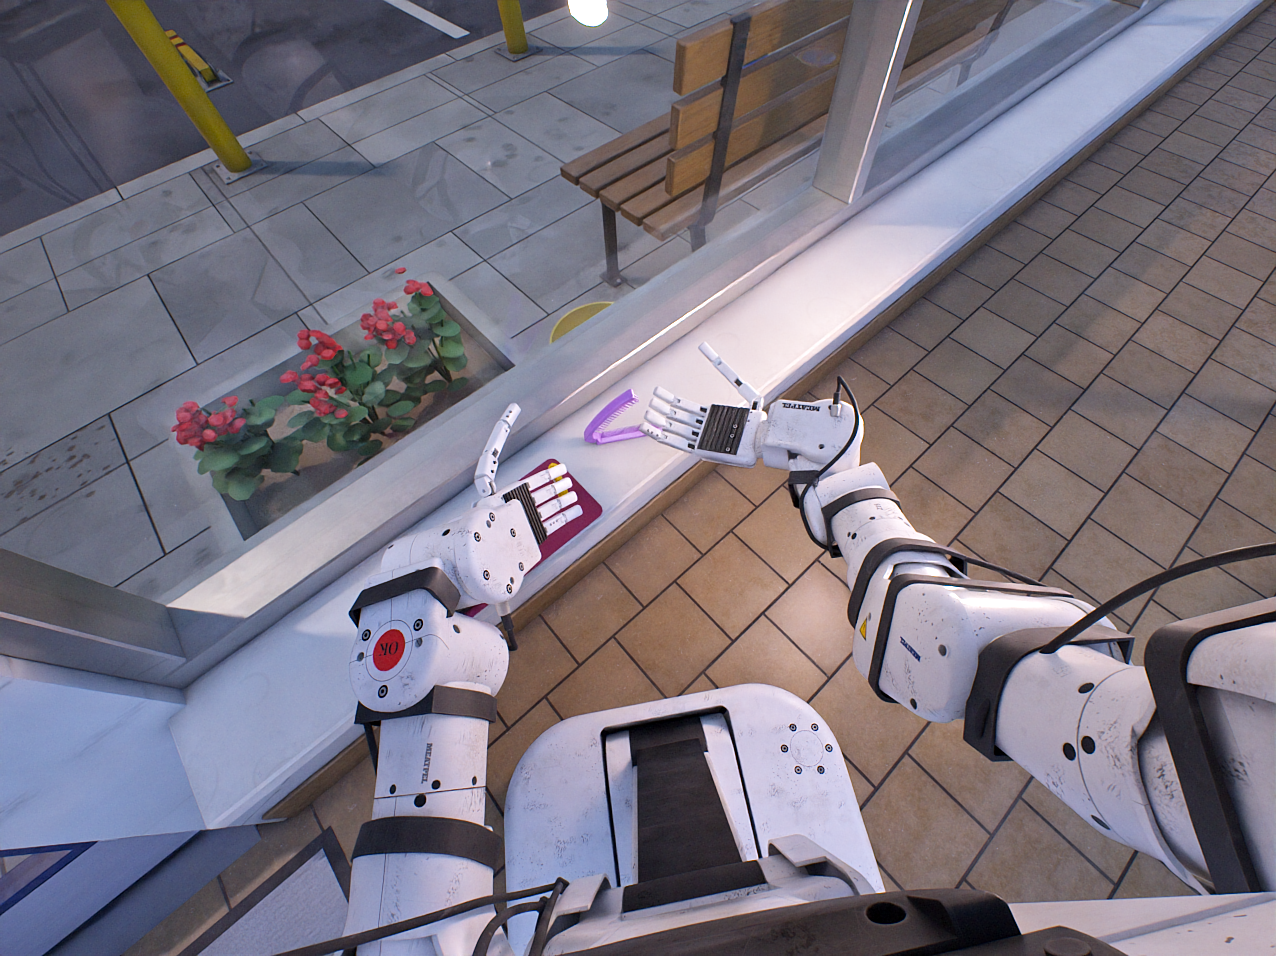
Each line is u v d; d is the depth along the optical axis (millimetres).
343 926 974
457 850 330
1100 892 952
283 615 719
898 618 376
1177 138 2181
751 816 746
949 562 462
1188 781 187
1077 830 1002
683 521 1377
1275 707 161
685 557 1326
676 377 908
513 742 1129
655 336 901
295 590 704
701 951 94
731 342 944
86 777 627
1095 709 240
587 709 1156
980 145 1231
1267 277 1740
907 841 1008
